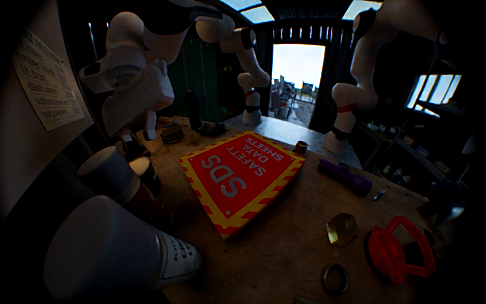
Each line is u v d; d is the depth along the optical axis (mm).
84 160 212
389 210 123
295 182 279
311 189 252
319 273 94
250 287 99
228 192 210
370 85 223
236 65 2208
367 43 150
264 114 2539
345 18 601
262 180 232
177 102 1132
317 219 181
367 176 245
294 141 581
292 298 74
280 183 221
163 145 476
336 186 243
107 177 74
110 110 137
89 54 347
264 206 182
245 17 1220
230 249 156
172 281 55
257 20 1375
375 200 166
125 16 72
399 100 510
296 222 187
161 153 420
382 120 830
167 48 150
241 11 1041
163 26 96
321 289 72
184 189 274
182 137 521
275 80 3909
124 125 141
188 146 458
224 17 220
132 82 118
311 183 269
